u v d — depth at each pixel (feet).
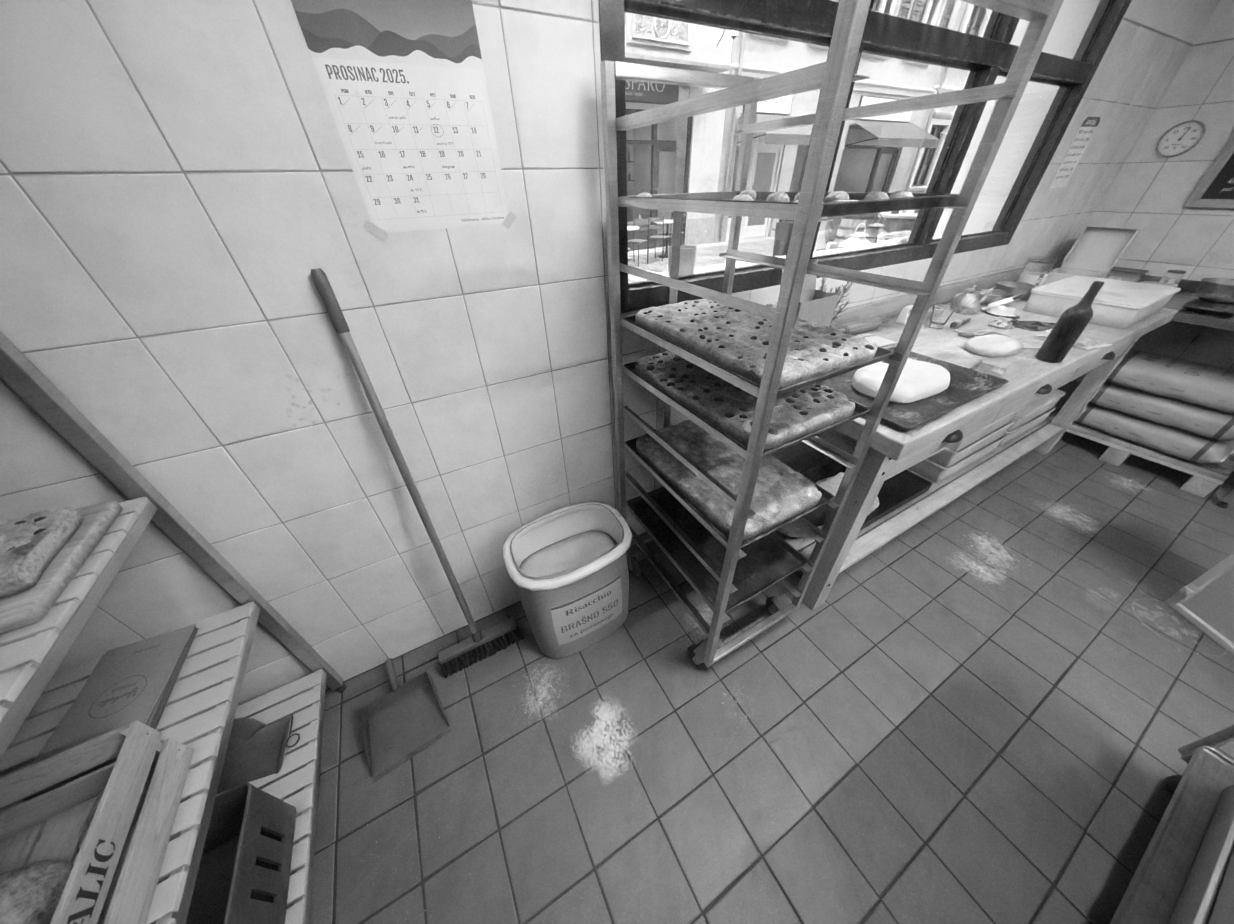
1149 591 5.475
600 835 3.544
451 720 4.331
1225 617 4.821
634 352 4.332
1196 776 3.292
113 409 2.531
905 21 3.908
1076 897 3.189
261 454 3.067
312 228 2.558
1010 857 3.379
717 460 4.199
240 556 3.378
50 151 1.952
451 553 4.501
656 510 4.414
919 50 4.161
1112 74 6.104
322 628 4.159
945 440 4.379
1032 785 3.772
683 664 4.779
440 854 3.465
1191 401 6.918
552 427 4.297
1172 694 4.401
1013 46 4.794
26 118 1.876
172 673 2.911
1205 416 6.843
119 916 1.862
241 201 2.347
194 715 2.749
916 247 5.888
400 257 2.864
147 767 2.233
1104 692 4.430
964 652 4.828
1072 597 5.420
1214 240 7.247
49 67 1.840
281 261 2.565
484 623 5.275
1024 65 1.970
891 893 3.223
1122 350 6.667
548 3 2.563
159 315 2.419
